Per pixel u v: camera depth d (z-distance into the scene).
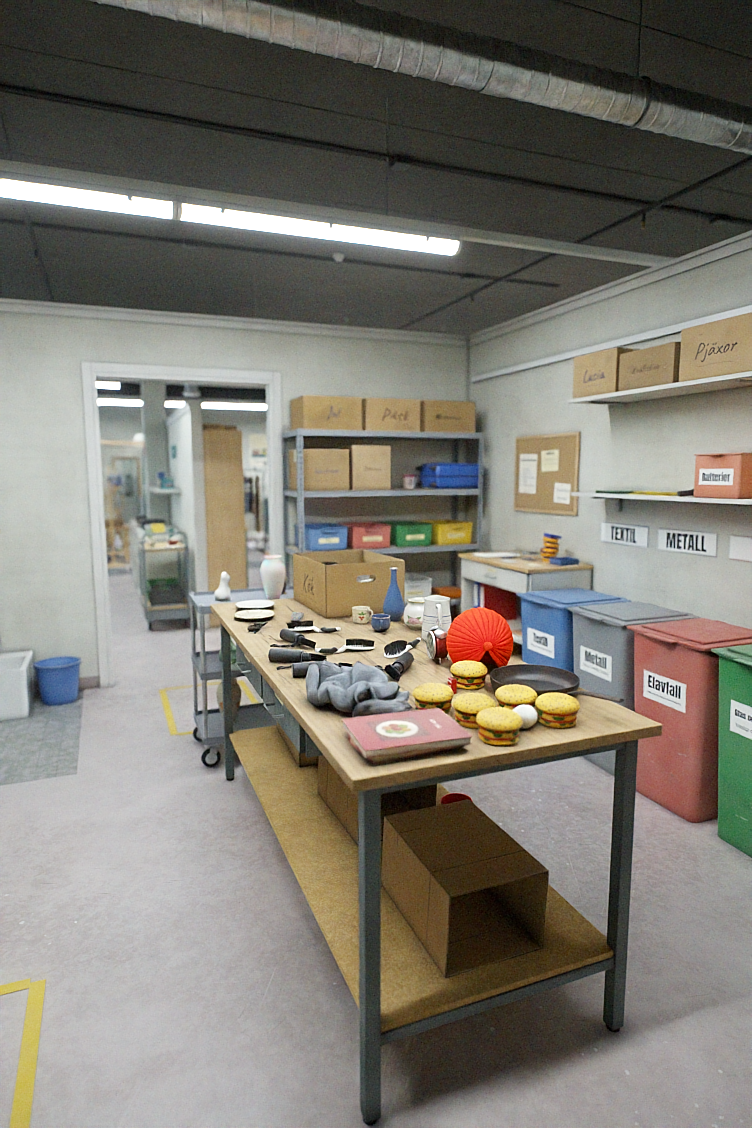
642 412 3.923
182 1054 1.834
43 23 3.001
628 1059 1.815
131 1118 1.652
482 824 2.092
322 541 4.990
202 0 2.091
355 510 5.516
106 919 2.387
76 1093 1.719
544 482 4.810
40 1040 1.880
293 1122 1.641
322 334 5.224
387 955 1.854
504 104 3.671
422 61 2.381
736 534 3.381
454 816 2.141
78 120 3.829
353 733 1.597
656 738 3.173
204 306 8.145
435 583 5.871
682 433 3.662
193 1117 1.655
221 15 2.135
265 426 15.195
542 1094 1.714
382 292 7.524
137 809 3.165
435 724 1.653
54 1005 2.003
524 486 5.040
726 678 2.796
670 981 2.092
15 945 2.257
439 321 8.986
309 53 3.220
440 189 4.777
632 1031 1.906
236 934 2.309
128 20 2.982
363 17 2.256
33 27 3.028
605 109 2.689
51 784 3.420
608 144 4.124
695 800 3.008
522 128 3.929
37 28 3.035
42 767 3.617
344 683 1.932
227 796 3.290
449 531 5.368
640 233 5.671
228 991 2.055
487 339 5.432
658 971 2.134
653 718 3.179
